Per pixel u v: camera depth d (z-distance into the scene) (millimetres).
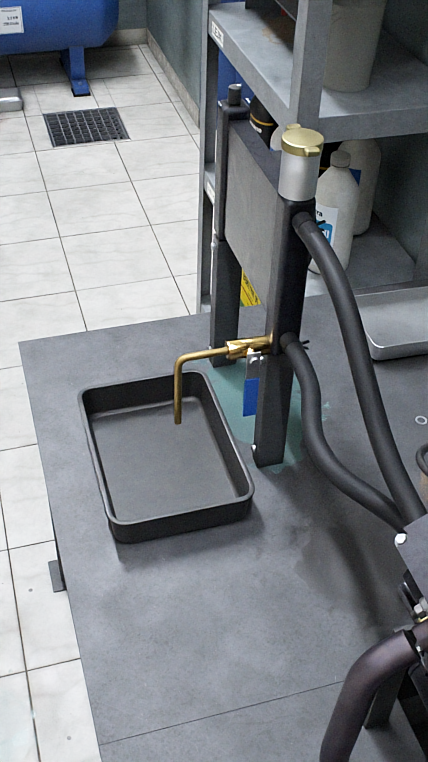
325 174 1661
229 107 1110
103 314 2500
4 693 1632
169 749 934
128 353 1421
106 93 3609
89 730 1584
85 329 2447
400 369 1411
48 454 1250
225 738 945
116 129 3572
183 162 3184
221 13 1815
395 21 1765
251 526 1164
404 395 1365
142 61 3869
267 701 980
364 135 1508
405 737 952
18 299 2544
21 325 2452
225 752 934
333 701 981
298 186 929
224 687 990
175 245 2776
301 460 1256
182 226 2860
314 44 1366
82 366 1394
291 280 1014
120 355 1417
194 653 1021
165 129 3378
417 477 1238
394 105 1503
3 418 2175
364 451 1273
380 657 731
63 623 1748
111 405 1306
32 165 3137
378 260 1821
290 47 1686
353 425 1312
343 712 777
